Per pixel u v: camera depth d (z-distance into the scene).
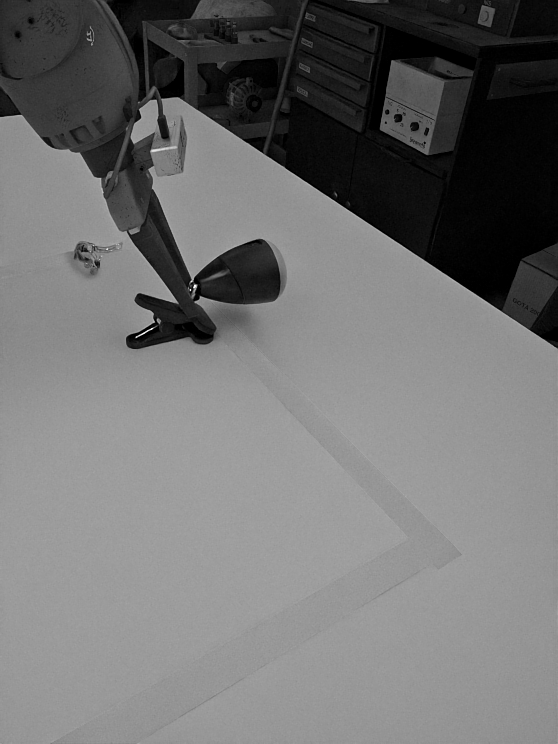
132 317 0.756
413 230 2.037
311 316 0.786
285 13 3.545
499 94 1.766
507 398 0.693
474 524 0.557
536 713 0.436
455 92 1.855
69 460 0.579
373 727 0.421
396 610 0.488
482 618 0.488
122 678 0.434
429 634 0.475
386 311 0.808
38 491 0.549
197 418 0.633
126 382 0.666
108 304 0.773
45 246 0.868
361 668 0.451
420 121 1.931
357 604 0.489
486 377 0.719
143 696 0.425
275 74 2.981
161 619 0.468
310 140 2.373
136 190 0.602
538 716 0.435
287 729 0.416
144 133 1.222
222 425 0.628
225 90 2.581
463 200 1.958
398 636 0.472
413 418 0.657
